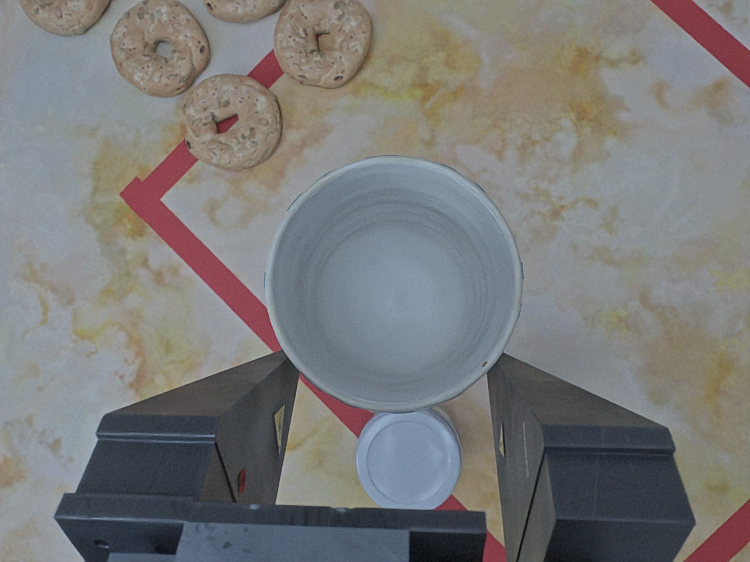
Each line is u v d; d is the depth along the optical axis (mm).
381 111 602
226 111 595
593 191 580
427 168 203
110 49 631
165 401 147
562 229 581
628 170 579
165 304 610
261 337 599
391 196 232
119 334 612
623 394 567
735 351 561
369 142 602
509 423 172
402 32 605
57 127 631
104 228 620
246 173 610
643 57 584
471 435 576
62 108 631
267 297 199
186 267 610
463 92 597
